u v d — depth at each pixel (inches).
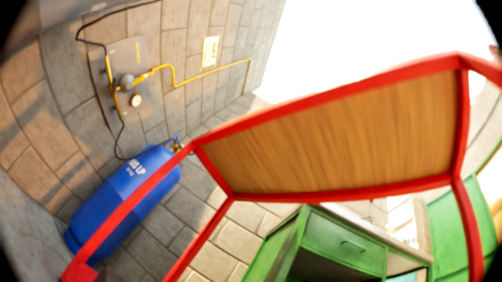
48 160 12.73
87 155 21.64
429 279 12.02
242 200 28.85
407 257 17.23
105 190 22.59
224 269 29.84
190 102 47.60
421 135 9.39
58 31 6.79
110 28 14.86
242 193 29.41
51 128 12.27
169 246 30.19
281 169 21.18
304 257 20.57
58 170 15.27
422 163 10.37
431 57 5.26
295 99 13.51
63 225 15.95
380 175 14.09
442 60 4.59
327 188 19.10
